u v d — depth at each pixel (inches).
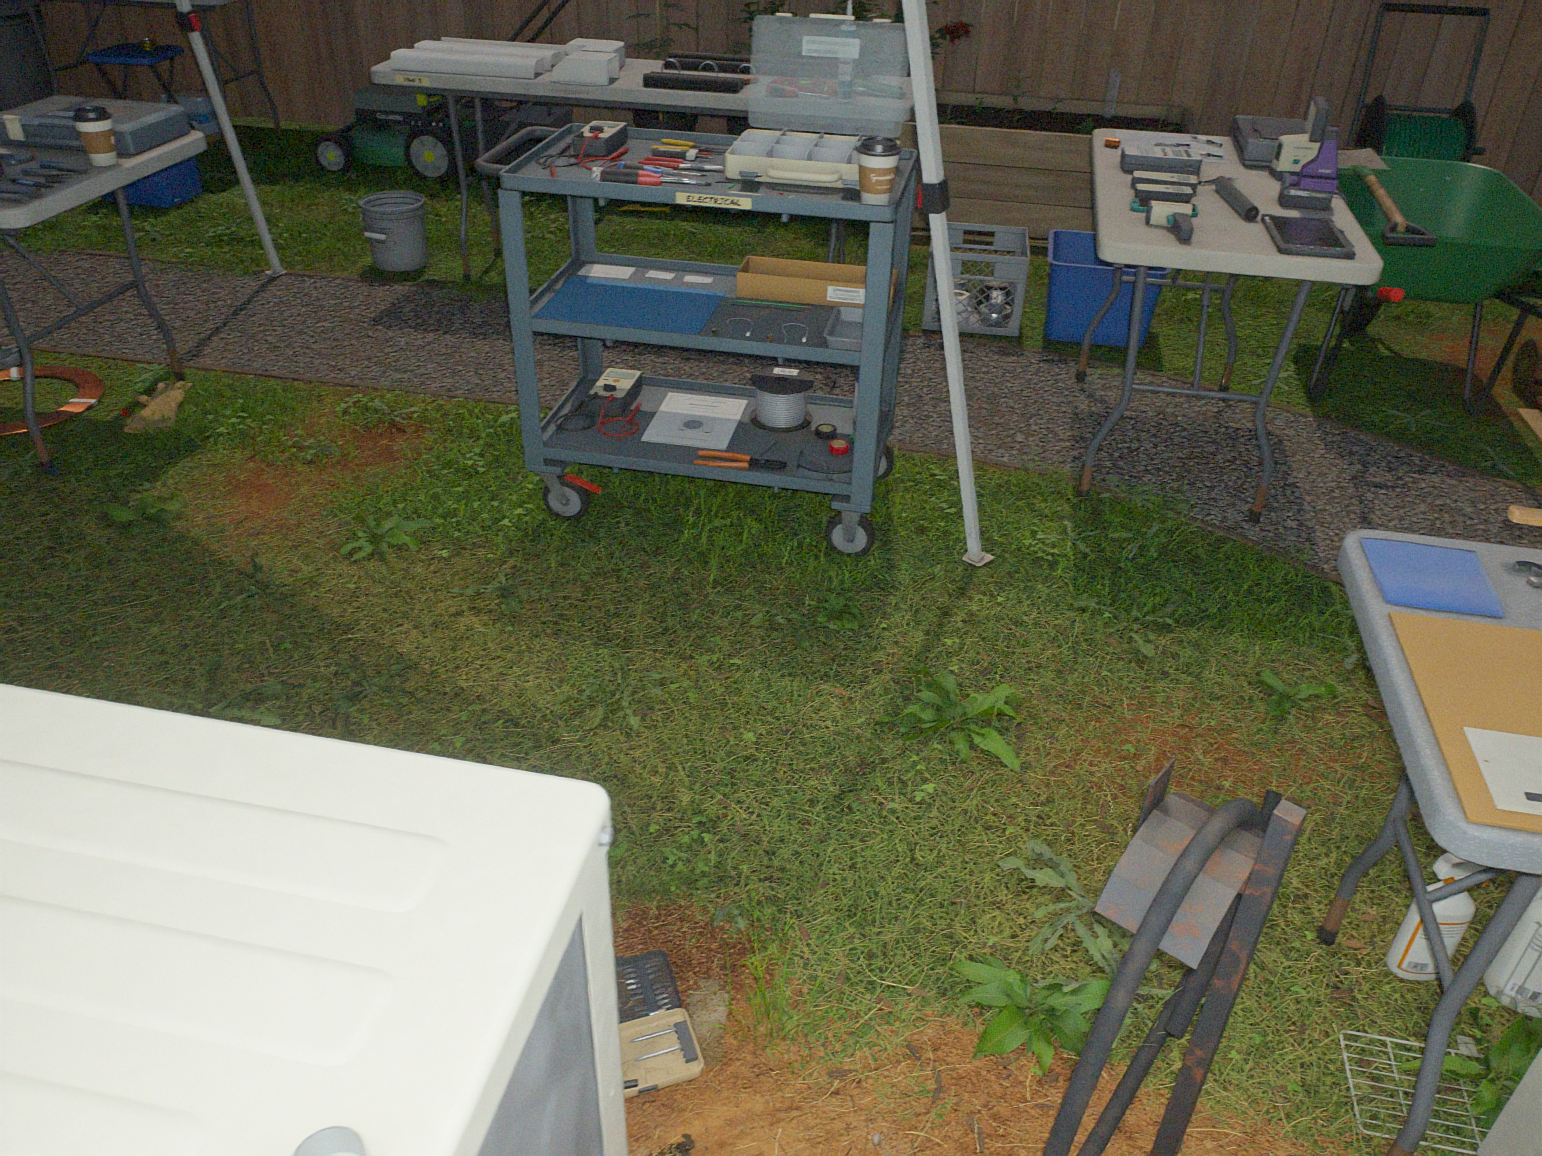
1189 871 50.79
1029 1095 69.84
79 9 241.58
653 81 152.73
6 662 100.69
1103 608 108.93
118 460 129.78
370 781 24.93
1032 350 159.59
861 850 85.34
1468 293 138.52
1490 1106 68.90
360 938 21.61
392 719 95.60
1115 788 91.18
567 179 100.61
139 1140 18.31
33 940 21.33
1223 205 116.43
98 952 21.15
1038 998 74.80
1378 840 71.44
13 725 26.11
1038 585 113.72
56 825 23.62
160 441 131.72
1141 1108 69.15
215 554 114.89
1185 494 129.11
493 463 131.03
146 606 107.59
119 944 21.30
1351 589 63.25
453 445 133.45
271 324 161.96
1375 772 93.26
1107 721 97.63
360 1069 19.46
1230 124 209.96
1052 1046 71.60
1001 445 137.57
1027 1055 72.02
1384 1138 68.02
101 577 110.87
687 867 82.83
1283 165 123.52
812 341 107.57
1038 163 192.23
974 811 88.78
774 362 155.34
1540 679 55.23
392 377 148.98
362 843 23.41
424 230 179.15
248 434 134.18
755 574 113.82
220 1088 19.12
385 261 178.02
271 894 22.40
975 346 161.16
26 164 118.78
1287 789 91.31
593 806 24.48
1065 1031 72.03
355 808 24.28
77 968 20.86
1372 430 142.73
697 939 77.84
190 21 148.48
